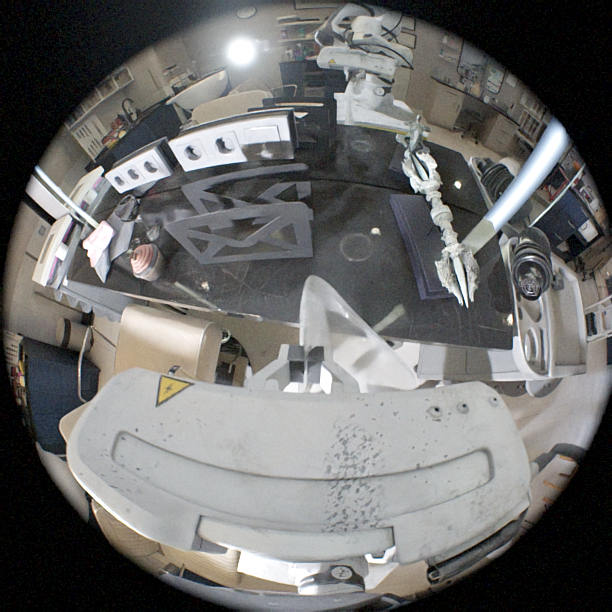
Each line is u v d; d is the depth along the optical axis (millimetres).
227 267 308
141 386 71
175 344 641
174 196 376
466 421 61
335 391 92
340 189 338
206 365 656
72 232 472
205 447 54
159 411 63
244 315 290
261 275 300
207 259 297
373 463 53
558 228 863
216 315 1235
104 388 60
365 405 75
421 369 953
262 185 354
